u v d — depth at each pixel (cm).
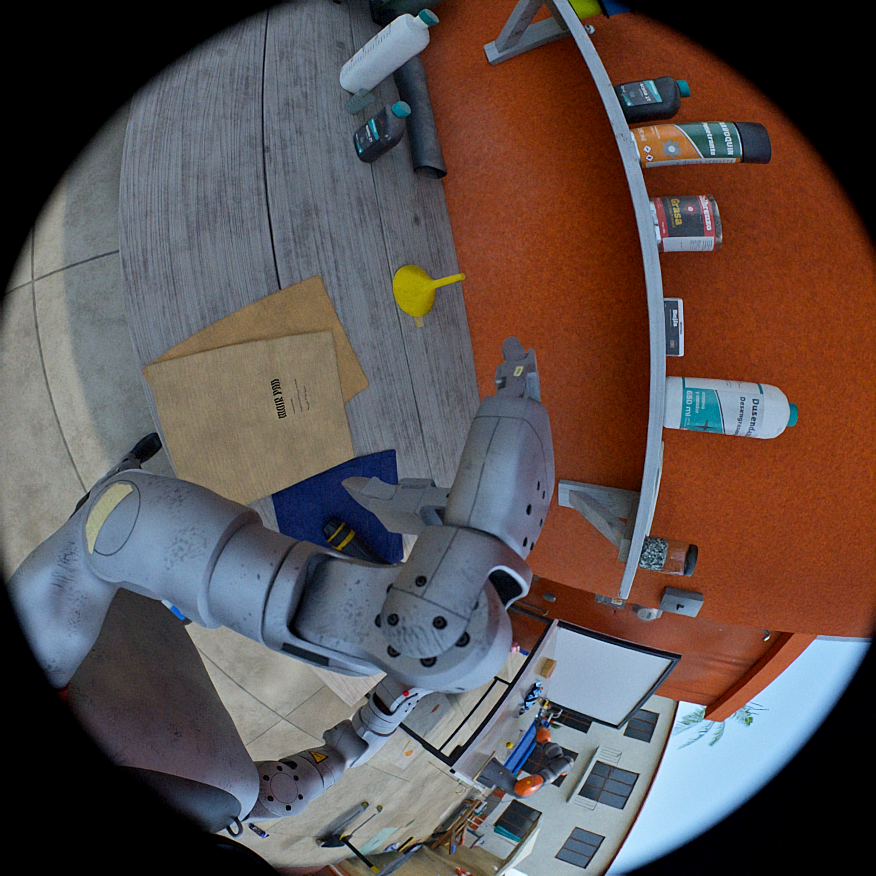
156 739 7.7
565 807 535.3
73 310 42.2
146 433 72.2
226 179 24.9
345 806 139.3
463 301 69.2
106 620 12.7
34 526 34.0
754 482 41.3
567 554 80.7
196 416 29.4
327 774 20.3
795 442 33.2
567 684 221.1
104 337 54.5
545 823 488.6
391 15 23.9
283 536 13.1
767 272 27.7
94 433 55.8
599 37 19.2
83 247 38.1
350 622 10.4
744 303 33.0
